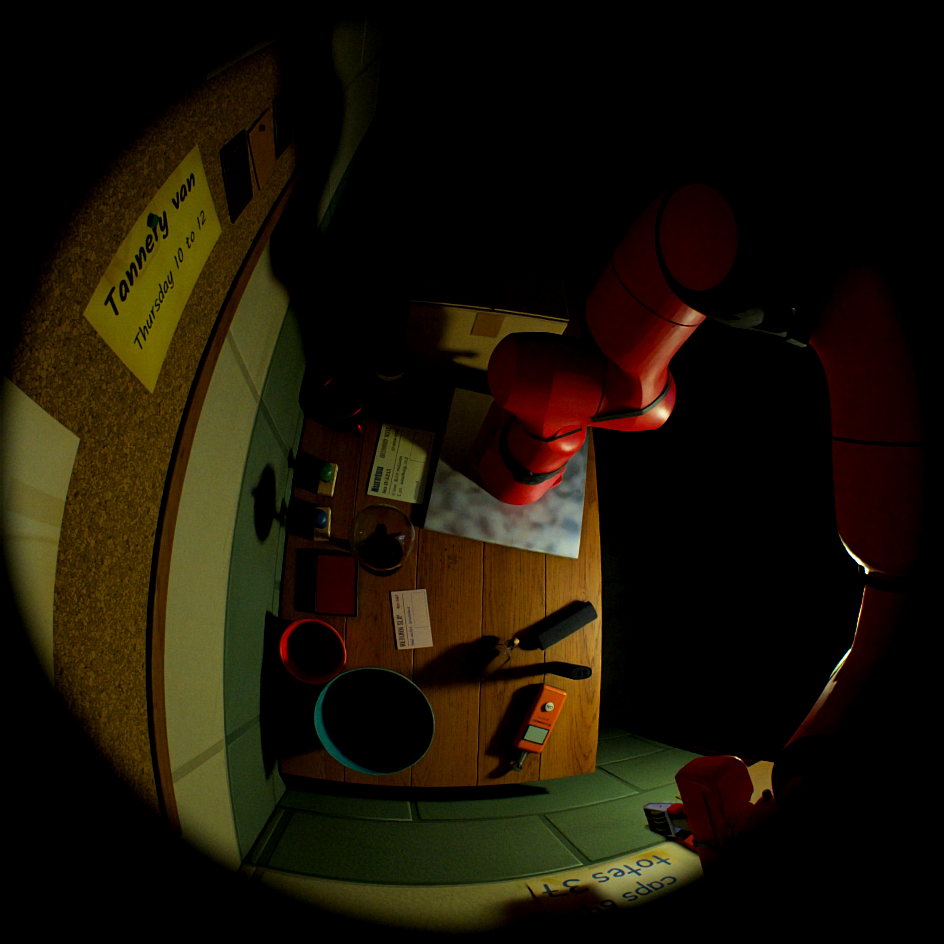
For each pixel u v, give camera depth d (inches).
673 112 65.29
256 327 18.46
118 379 7.49
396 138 64.67
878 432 5.51
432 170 88.88
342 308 36.18
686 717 60.28
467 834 19.75
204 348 12.20
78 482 6.22
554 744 26.52
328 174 24.46
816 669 49.69
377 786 27.32
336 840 17.04
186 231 8.92
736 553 73.70
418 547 30.23
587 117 66.57
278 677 25.65
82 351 5.85
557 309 28.66
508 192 89.00
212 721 13.48
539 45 58.72
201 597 14.16
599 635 30.15
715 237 6.95
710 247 7.16
